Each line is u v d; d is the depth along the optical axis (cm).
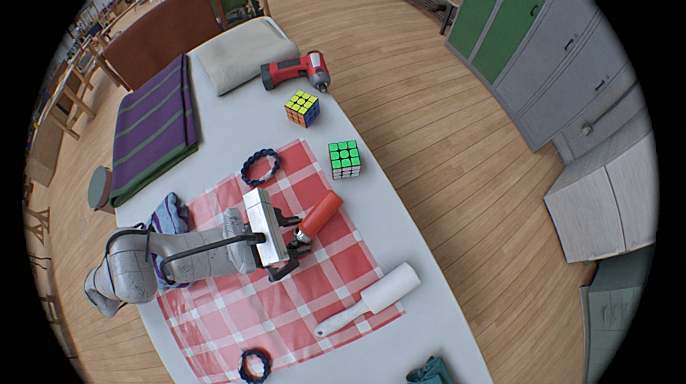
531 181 129.5
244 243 28.3
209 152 52.1
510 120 144.0
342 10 179.2
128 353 87.5
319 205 43.7
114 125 146.6
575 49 55.3
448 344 39.6
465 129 139.4
